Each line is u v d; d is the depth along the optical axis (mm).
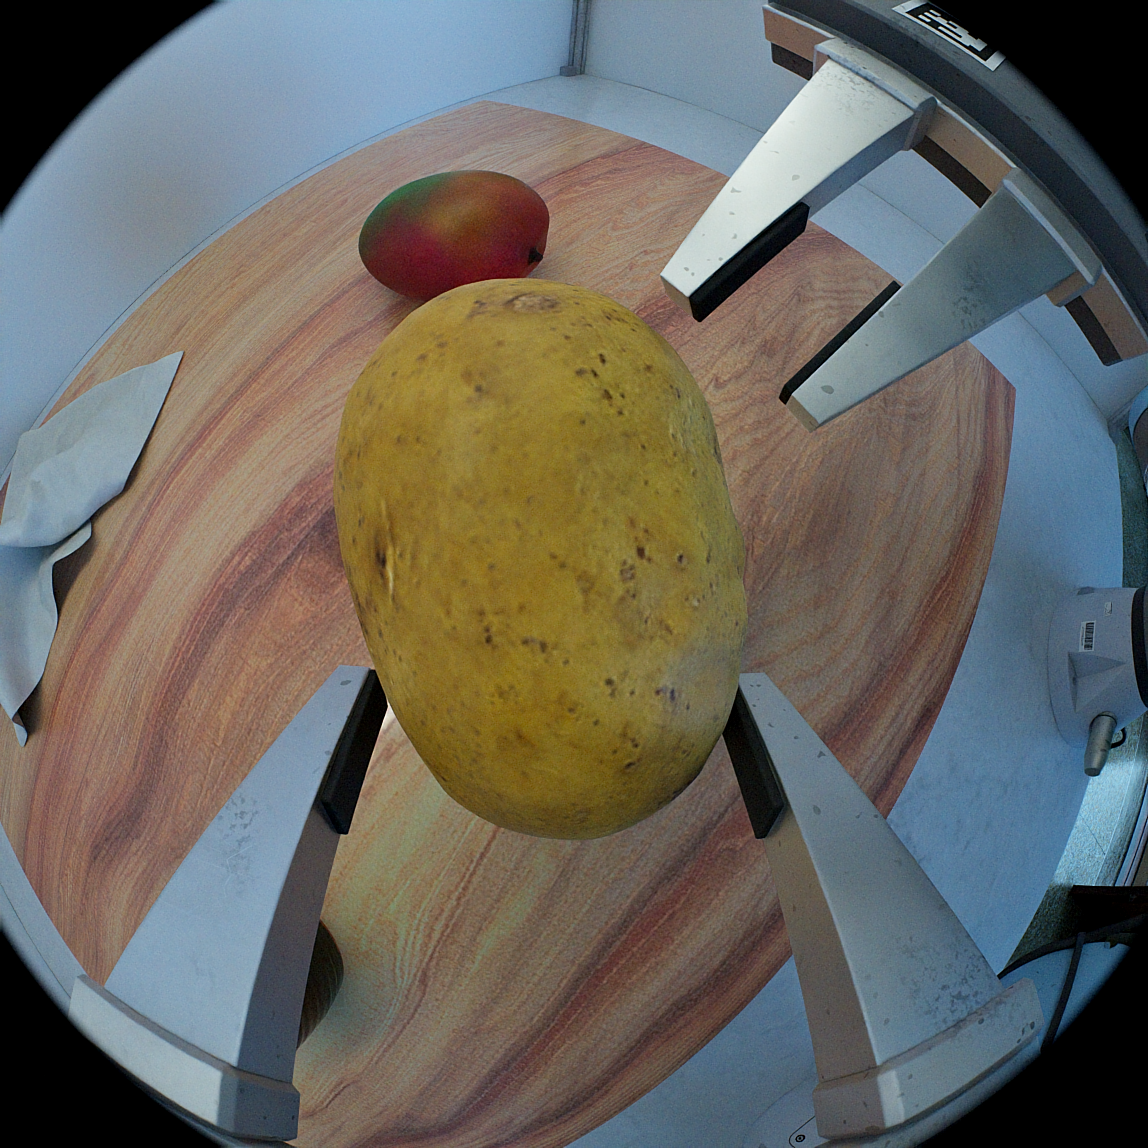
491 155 365
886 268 353
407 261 231
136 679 205
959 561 257
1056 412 328
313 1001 126
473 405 60
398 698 70
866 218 387
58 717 188
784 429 274
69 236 174
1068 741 220
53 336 228
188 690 208
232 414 259
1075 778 213
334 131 345
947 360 318
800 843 60
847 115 57
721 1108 147
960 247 56
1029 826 204
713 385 280
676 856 202
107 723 194
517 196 225
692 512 68
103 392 259
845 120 57
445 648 62
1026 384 332
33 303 181
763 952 186
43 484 193
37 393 244
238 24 128
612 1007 175
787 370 290
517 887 194
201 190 277
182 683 208
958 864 199
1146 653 148
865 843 57
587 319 67
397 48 291
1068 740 219
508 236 229
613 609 61
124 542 229
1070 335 333
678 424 70
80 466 209
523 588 60
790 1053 162
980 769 218
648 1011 174
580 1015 173
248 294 294
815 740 77
